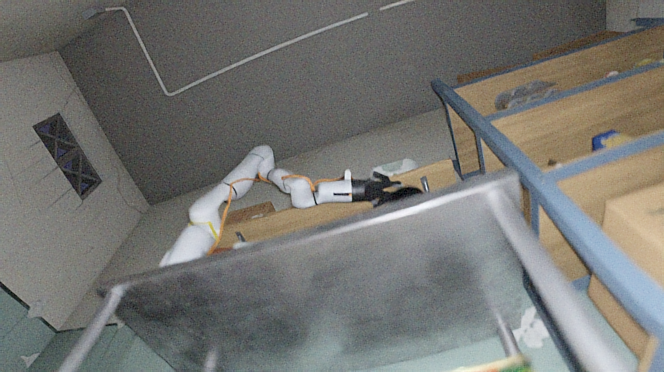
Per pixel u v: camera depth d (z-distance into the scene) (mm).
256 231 1392
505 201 542
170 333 820
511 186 576
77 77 2186
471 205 597
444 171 1236
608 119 954
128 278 750
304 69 2162
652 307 347
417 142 1950
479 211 603
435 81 1400
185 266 710
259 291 716
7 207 1506
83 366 1248
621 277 394
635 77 883
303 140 2399
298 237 658
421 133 2029
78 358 588
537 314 810
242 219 1455
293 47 2095
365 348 812
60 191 1869
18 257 1487
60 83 2061
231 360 866
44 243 1656
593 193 680
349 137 2379
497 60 2075
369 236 634
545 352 713
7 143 1593
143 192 2653
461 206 598
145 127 2375
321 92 2232
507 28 1970
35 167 1731
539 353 718
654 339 355
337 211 1332
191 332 810
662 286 434
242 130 2374
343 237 637
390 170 1430
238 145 2430
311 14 1994
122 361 1209
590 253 461
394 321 756
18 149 1649
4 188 1517
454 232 626
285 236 677
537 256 421
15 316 1386
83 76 2184
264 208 1477
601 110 941
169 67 2161
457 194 589
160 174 2564
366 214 642
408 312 740
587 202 692
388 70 2148
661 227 448
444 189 616
